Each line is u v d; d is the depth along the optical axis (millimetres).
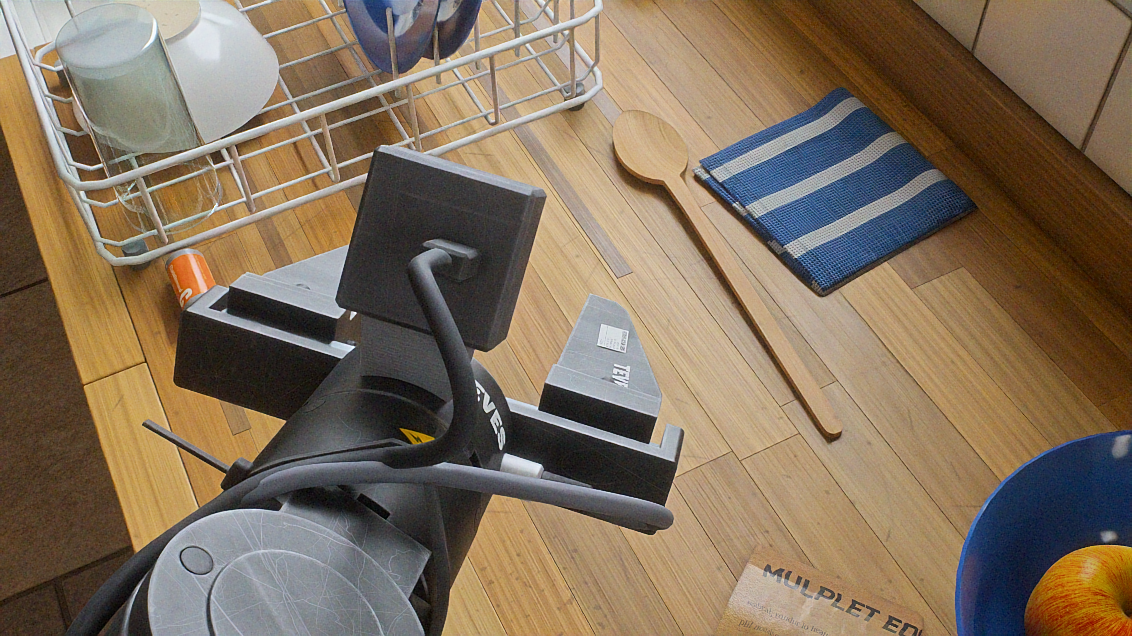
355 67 945
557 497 272
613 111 905
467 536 301
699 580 670
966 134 856
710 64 936
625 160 860
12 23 840
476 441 317
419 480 267
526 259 314
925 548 678
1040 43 775
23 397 1881
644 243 824
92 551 1713
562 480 336
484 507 322
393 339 309
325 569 239
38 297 2005
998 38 809
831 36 952
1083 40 740
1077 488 631
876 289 794
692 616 657
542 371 761
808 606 652
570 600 665
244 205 857
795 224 821
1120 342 762
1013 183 829
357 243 302
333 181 838
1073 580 564
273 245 832
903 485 703
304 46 963
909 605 658
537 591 669
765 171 854
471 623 659
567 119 902
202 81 846
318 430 289
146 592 212
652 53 946
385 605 242
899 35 884
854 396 743
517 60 909
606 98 914
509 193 296
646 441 353
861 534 685
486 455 321
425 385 314
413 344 308
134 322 794
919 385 746
